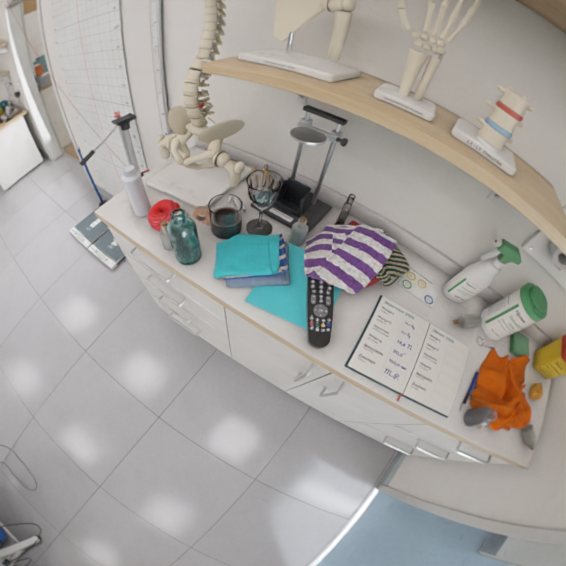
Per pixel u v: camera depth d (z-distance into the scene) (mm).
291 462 1154
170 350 1381
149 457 1073
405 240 727
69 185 1928
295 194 715
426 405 512
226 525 928
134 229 669
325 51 424
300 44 433
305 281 641
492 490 487
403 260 646
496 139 269
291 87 333
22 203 1784
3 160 1595
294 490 1072
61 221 1721
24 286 1415
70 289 1465
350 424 1104
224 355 1407
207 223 666
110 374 1261
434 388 533
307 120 546
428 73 272
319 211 745
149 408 1208
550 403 523
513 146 356
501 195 277
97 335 1355
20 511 629
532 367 586
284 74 337
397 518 978
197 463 1098
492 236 548
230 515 964
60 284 1470
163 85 700
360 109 310
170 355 1368
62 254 1581
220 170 795
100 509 841
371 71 418
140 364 1318
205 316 885
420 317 633
